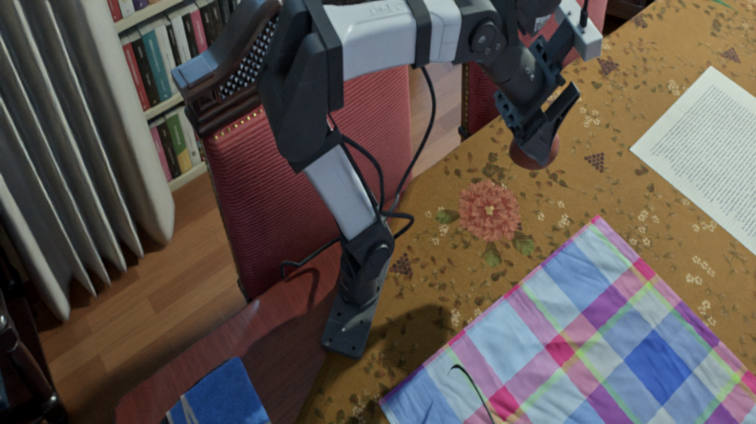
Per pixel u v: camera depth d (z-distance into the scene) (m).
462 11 0.760
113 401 1.836
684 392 0.952
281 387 0.975
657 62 1.342
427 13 0.749
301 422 0.943
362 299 1.019
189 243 2.127
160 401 0.969
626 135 1.233
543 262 1.081
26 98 1.547
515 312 1.031
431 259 1.091
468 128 1.508
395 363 0.989
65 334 1.956
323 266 1.091
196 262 2.085
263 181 1.137
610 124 1.250
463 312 1.034
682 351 0.988
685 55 1.352
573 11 0.884
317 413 0.949
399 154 1.337
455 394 0.959
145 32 1.896
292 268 1.289
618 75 1.323
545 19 0.828
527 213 1.139
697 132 1.232
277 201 1.173
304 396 0.966
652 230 1.112
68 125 1.693
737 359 0.977
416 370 0.981
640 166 1.191
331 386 0.972
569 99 0.881
